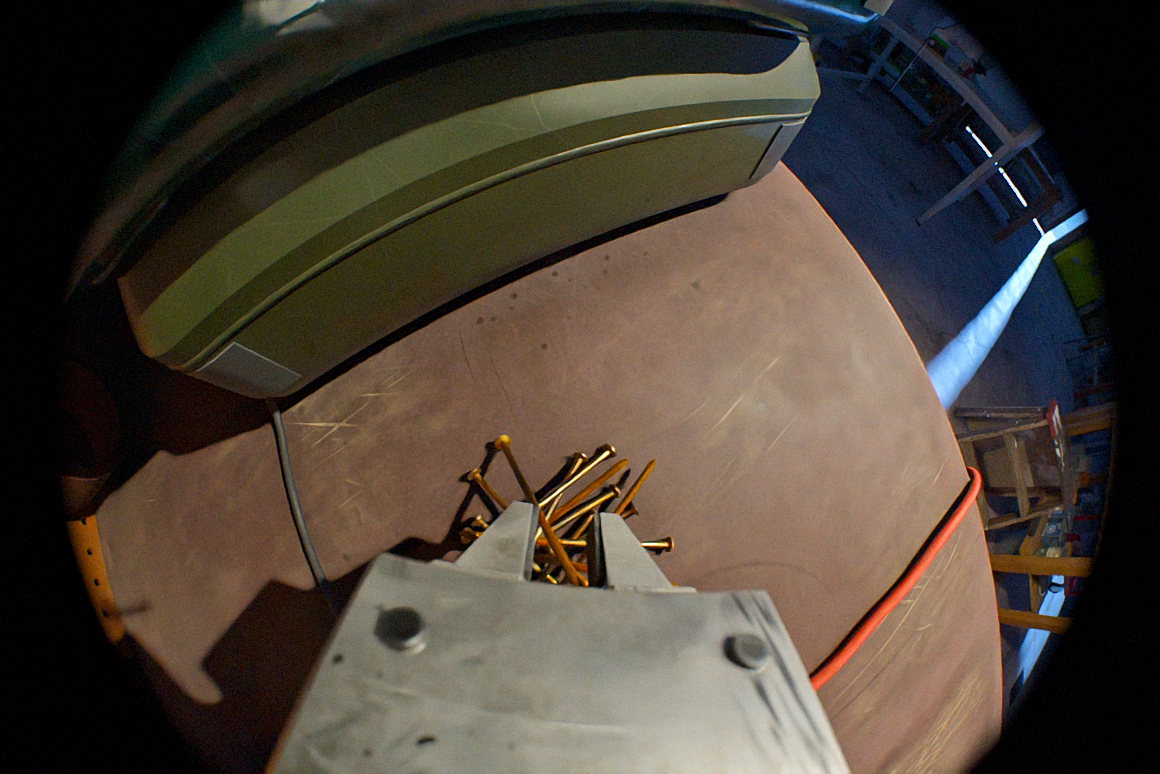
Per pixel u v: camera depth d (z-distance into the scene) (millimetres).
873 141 1759
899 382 180
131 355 140
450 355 160
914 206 1614
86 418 103
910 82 1922
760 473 159
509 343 163
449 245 111
